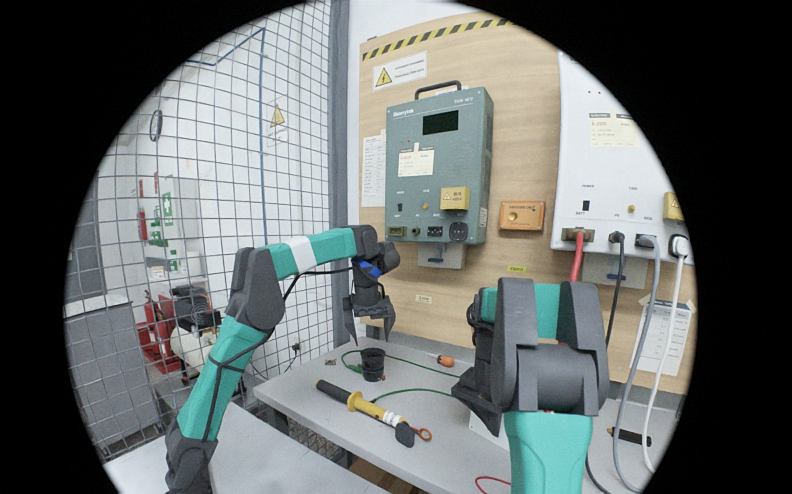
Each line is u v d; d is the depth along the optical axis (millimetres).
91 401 1215
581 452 196
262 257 407
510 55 617
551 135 624
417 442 558
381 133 879
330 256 518
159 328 2321
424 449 538
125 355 1384
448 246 802
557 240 553
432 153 667
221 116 1486
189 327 1443
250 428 636
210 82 1498
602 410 639
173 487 385
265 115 1272
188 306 1430
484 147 613
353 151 1041
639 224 460
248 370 1911
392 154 727
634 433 528
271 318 437
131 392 1426
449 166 652
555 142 623
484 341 490
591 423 204
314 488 484
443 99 619
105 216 2764
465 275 835
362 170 953
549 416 210
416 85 777
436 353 1036
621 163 452
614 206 479
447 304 888
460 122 612
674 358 564
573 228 522
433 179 682
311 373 832
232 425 642
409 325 987
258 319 422
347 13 885
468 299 846
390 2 801
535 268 722
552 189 655
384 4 815
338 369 859
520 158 678
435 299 908
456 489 445
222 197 1636
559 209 538
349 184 1086
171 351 2401
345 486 491
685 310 532
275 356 1666
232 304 448
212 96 1507
